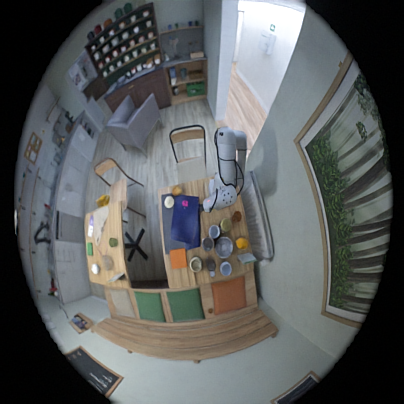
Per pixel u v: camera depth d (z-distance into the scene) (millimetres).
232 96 2280
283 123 503
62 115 842
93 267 674
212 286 972
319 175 328
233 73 2666
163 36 996
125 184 1262
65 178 1070
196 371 348
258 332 552
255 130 1995
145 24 640
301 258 488
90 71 1990
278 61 1111
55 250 620
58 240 759
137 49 1001
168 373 311
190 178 1214
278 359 248
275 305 747
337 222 237
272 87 1617
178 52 1385
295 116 395
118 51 847
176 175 1770
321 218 330
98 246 800
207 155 1847
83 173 1641
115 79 1321
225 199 488
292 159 508
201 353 494
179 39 1139
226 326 761
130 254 1438
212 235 826
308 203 432
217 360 431
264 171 842
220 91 1493
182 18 754
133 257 1467
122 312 838
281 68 1144
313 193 375
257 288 1194
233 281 972
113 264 767
